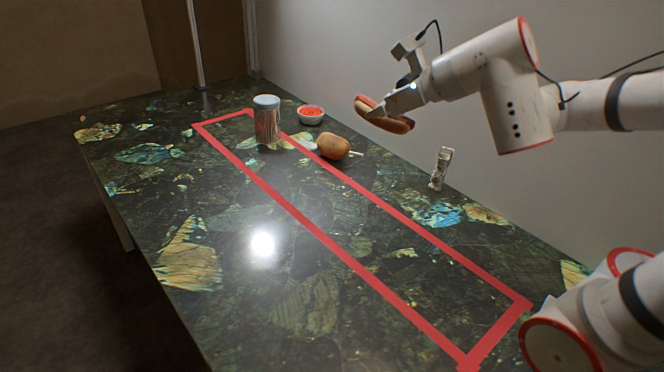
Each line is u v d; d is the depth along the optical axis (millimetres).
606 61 668
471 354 657
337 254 830
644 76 464
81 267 1613
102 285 1546
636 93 459
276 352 640
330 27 1194
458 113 952
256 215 918
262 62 1600
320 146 1108
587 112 513
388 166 1129
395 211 961
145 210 908
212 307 703
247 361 624
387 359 642
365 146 1216
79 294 1504
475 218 958
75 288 1525
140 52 2875
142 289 1543
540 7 717
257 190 998
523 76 502
